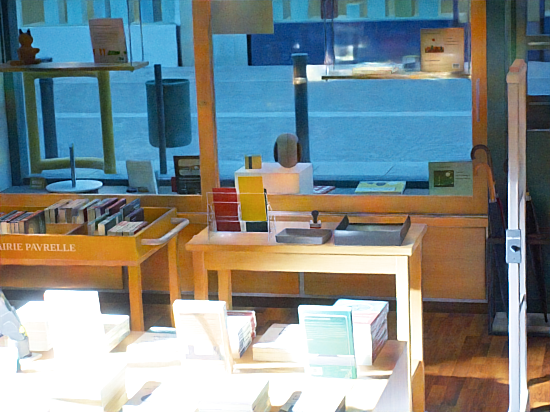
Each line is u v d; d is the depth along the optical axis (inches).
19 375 155.82
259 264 222.17
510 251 197.19
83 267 305.94
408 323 218.19
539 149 278.93
